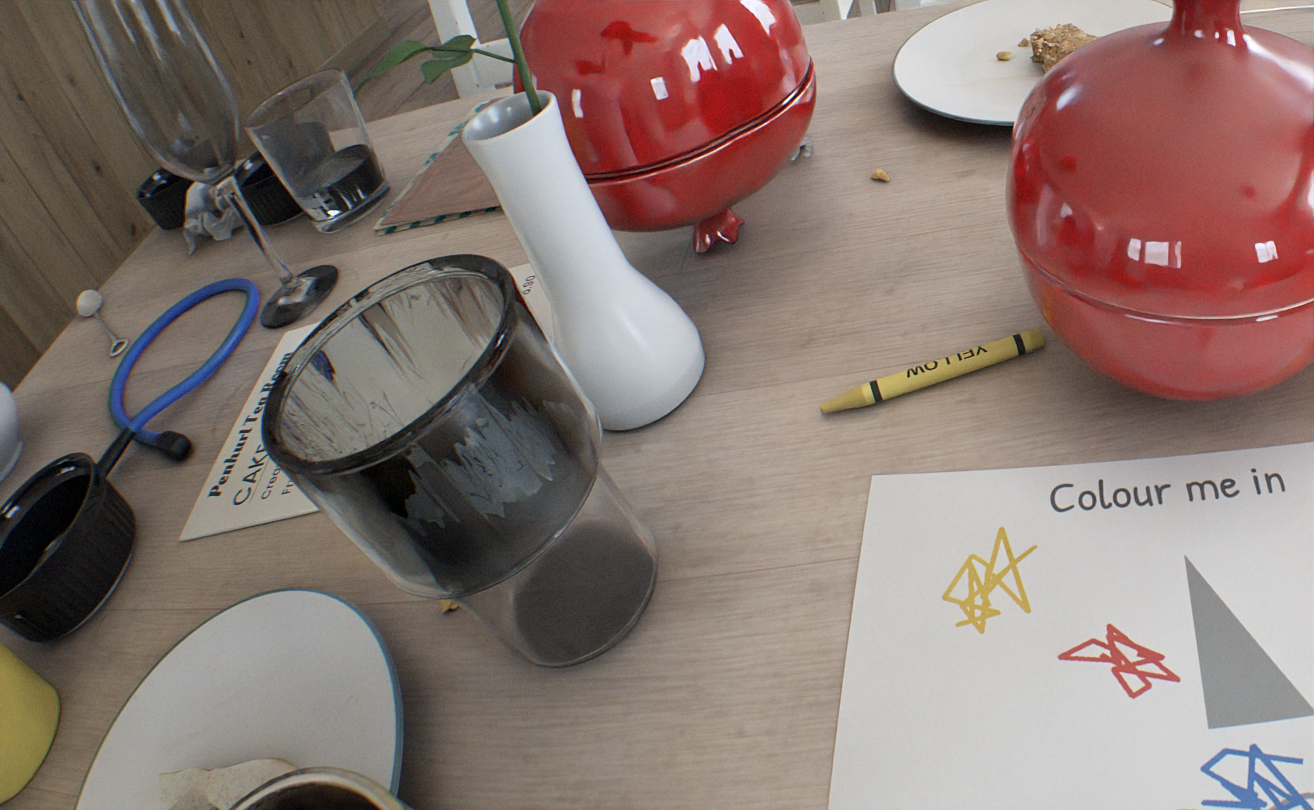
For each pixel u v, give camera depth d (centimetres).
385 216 42.4
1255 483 27.7
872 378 32.0
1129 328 24.7
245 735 17.4
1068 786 20.0
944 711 21.6
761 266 37.7
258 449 27.6
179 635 20.1
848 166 44.3
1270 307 23.6
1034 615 24.1
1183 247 22.7
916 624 23.8
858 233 39.5
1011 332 33.9
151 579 21.7
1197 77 24.1
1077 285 24.5
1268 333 24.5
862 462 28.7
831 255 38.2
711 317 34.9
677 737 20.5
